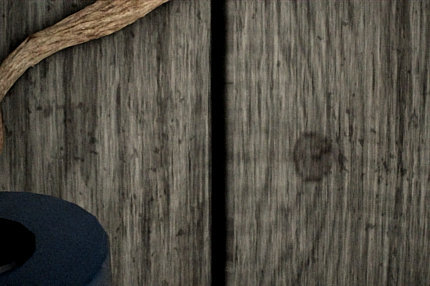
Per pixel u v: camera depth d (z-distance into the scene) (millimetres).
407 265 310
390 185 303
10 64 241
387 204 304
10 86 244
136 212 268
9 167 252
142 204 269
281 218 288
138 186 268
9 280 63
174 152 271
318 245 295
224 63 278
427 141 308
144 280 272
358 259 302
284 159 287
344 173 296
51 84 254
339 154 294
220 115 282
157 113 268
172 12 266
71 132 258
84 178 261
